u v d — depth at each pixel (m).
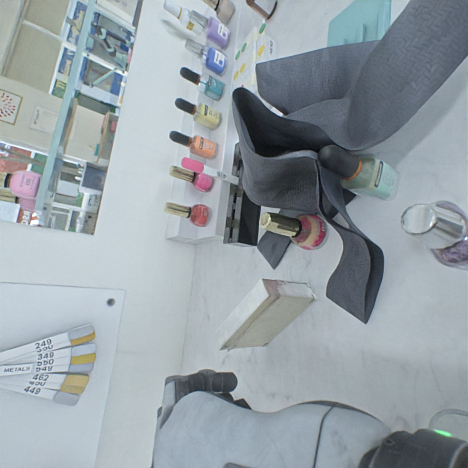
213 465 0.104
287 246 0.303
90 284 0.409
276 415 0.108
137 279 0.450
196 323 0.455
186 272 0.502
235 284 0.380
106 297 0.403
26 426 0.334
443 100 0.199
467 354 0.160
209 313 0.425
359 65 0.243
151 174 0.486
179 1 0.568
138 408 0.427
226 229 0.364
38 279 0.373
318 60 0.246
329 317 0.243
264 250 0.333
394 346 0.194
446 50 0.154
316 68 0.248
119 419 0.410
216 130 0.470
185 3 0.577
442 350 0.171
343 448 0.088
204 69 0.504
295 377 0.262
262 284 0.232
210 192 0.440
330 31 0.306
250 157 0.191
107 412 0.402
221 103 0.475
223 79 0.489
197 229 0.455
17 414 0.330
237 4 0.504
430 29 0.155
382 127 0.181
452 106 0.193
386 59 0.170
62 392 0.345
